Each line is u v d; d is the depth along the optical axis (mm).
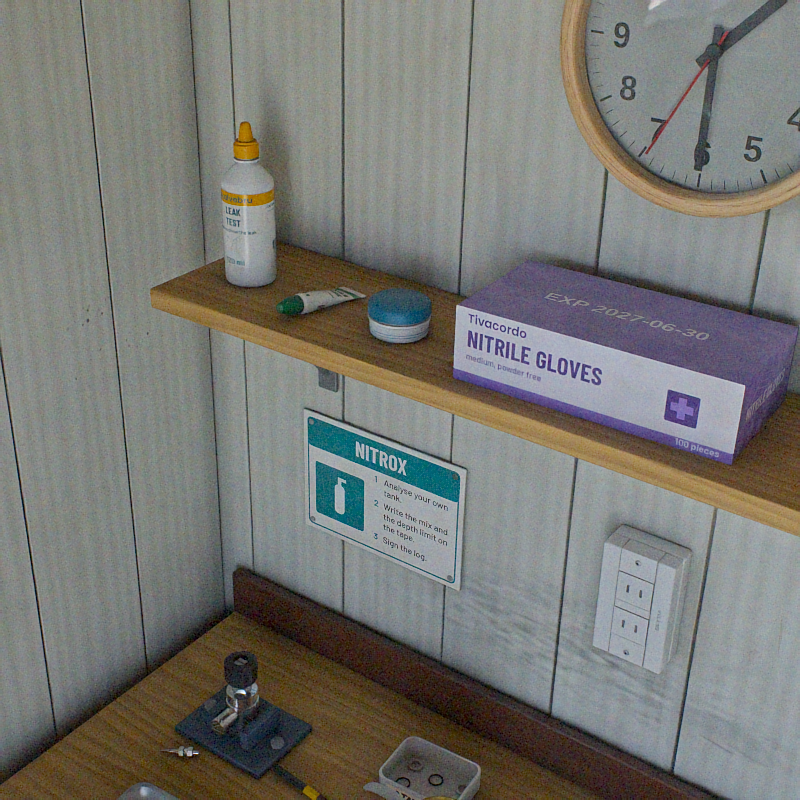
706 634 1135
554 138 1030
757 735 1145
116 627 1395
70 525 1285
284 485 1405
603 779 1255
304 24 1138
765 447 910
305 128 1184
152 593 1431
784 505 842
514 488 1203
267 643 1470
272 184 1120
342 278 1176
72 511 1281
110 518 1332
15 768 1327
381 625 1400
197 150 1276
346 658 1426
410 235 1160
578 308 966
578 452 925
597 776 1258
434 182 1121
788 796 1151
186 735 1327
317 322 1087
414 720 1361
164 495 1397
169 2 1186
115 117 1172
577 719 1273
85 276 1199
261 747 1309
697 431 891
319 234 1226
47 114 1105
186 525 1446
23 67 1070
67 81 1113
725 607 1111
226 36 1199
